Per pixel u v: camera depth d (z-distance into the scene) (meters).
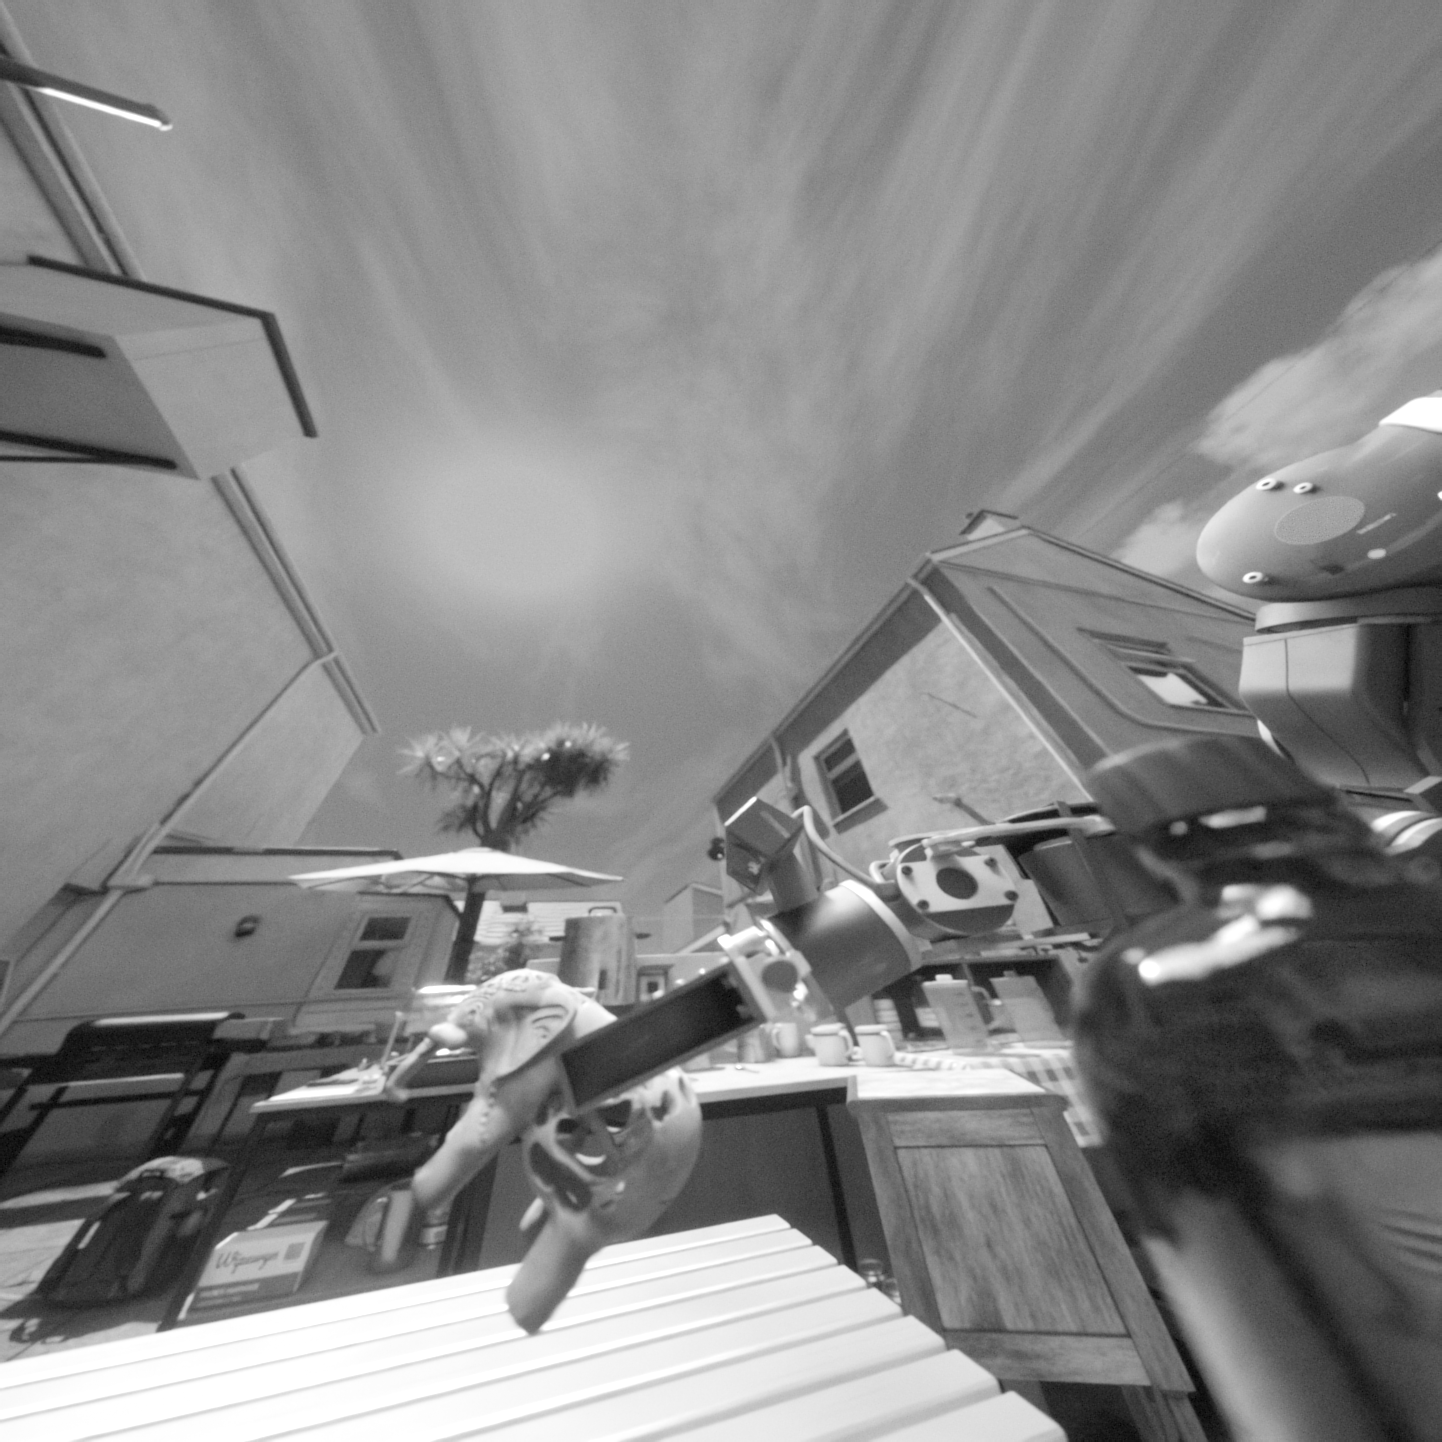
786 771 8.425
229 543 5.467
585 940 1.420
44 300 2.834
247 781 6.531
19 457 2.900
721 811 11.459
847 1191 1.337
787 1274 0.287
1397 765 0.235
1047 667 4.199
